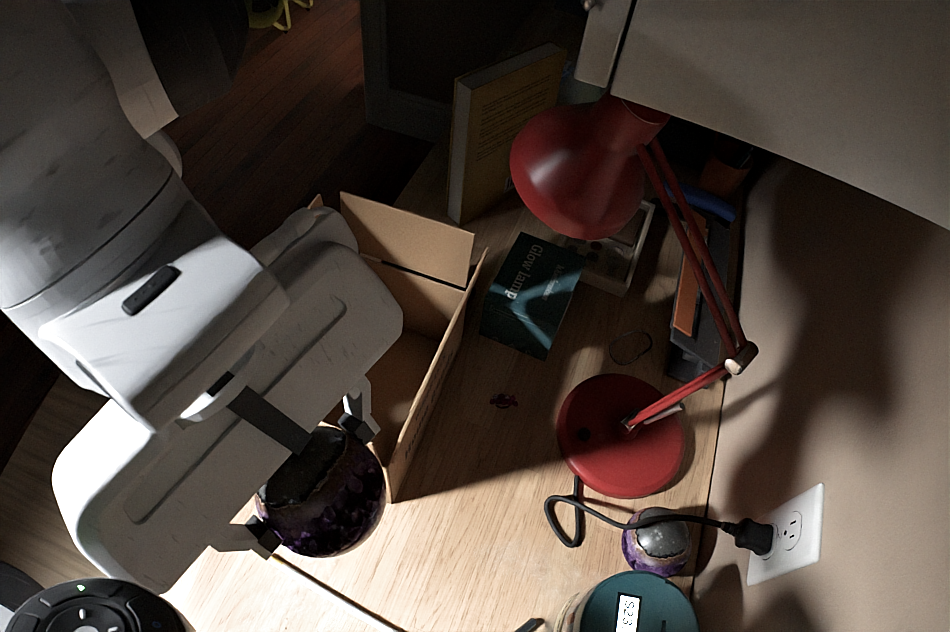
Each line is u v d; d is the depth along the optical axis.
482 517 0.639
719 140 0.942
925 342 0.353
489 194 0.875
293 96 2.257
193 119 2.138
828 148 0.255
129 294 0.172
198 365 0.161
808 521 0.423
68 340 0.164
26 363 1.483
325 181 1.985
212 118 2.147
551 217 0.486
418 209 0.894
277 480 0.298
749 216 0.922
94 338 0.163
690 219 0.452
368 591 0.582
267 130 2.123
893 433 0.359
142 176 0.180
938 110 0.215
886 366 0.395
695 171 1.018
